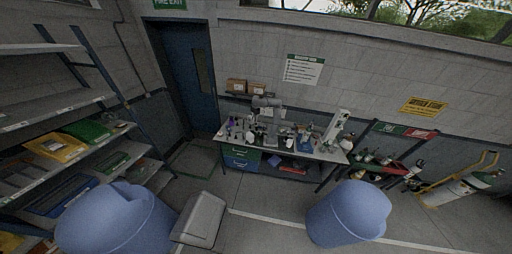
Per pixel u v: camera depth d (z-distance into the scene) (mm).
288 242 1331
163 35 1433
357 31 974
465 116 1241
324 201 1195
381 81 1210
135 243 789
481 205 1814
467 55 940
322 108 1526
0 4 577
